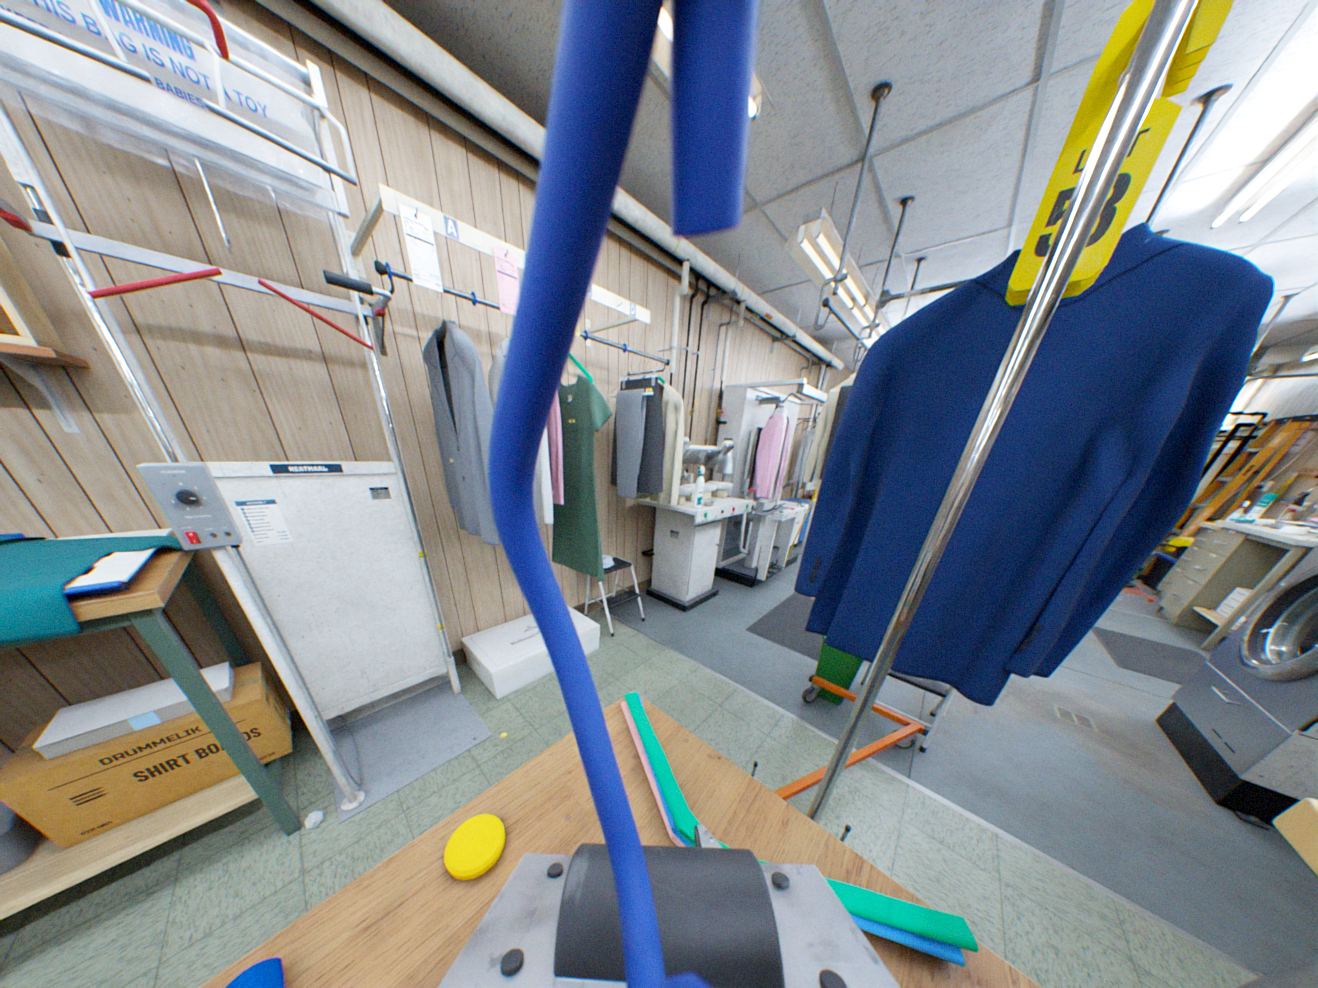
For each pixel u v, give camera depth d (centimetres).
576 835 34.7
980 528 68.5
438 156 135.8
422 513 172.5
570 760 42.8
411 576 154.0
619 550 291.5
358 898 29.2
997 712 197.3
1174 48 31.0
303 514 121.5
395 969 25.5
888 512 78.1
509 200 157.3
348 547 133.9
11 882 87.8
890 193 184.1
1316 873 13.5
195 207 101.9
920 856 123.9
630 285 217.4
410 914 28.4
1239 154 151.4
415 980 25.0
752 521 360.7
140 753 99.6
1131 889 117.4
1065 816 140.7
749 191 188.1
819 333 405.0
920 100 135.5
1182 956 101.8
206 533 81.9
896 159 162.9
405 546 148.4
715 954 8.0
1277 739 135.7
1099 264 41.0
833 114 143.1
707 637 259.4
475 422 129.1
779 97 137.1
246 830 121.1
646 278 224.4
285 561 122.0
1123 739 182.4
